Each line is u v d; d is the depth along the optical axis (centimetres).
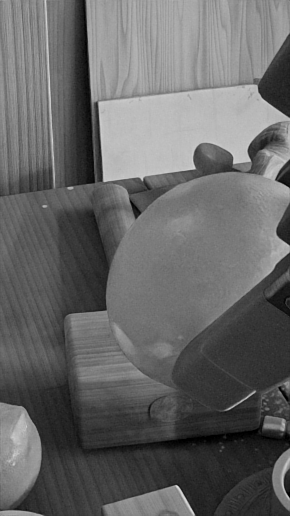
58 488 51.3
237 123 162.6
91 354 52.8
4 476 45.7
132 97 155.4
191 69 157.1
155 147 159.4
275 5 157.1
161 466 52.9
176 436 53.8
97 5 147.7
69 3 147.5
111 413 52.1
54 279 70.4
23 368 60.8
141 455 53.7
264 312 18.1
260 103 162.5
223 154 81.6
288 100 17.8
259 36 158.5
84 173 164.5
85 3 147.3
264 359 19.4
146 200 80.9
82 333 54.9
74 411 52.5
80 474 52.3
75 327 55.5
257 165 73.4
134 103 155.4
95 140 156.9
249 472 52.5
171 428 53.4
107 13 148.7
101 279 70.4
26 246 74.6
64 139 159.8
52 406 57.5
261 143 76.5
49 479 51.9
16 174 86.7
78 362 52.1
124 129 156.5
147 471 52.6
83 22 150.0
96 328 55.4
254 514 43.9
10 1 78.0
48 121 85.0
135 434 53.2
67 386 59.3
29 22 79.5
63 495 50.8
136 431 53.1
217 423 53.8
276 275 17.4
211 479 52.0
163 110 157.4
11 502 46.6
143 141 158.3
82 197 82.1
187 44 155.1
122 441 53.3
